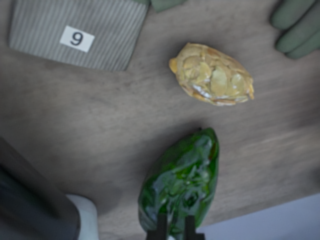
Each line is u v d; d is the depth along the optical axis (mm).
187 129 253
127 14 160
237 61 200
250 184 351
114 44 172
